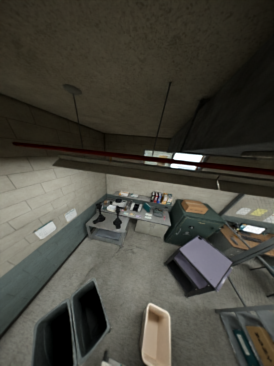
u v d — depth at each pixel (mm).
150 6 199
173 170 594
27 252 1121
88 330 1130
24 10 225
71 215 1673
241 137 195
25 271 1157
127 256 2063
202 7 193
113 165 668
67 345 1046
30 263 1191
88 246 2187
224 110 279
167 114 728
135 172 622
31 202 1023
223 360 1092
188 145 528
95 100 623
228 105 267
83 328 999
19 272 1094
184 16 208
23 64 386
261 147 172
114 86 465
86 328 1089
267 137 147
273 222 2216
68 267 1778
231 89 273
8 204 852
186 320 1333
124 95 533
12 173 824
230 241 2045
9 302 1076
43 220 1206
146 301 1467
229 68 315
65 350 1020
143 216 2377
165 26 228
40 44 300
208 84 392
